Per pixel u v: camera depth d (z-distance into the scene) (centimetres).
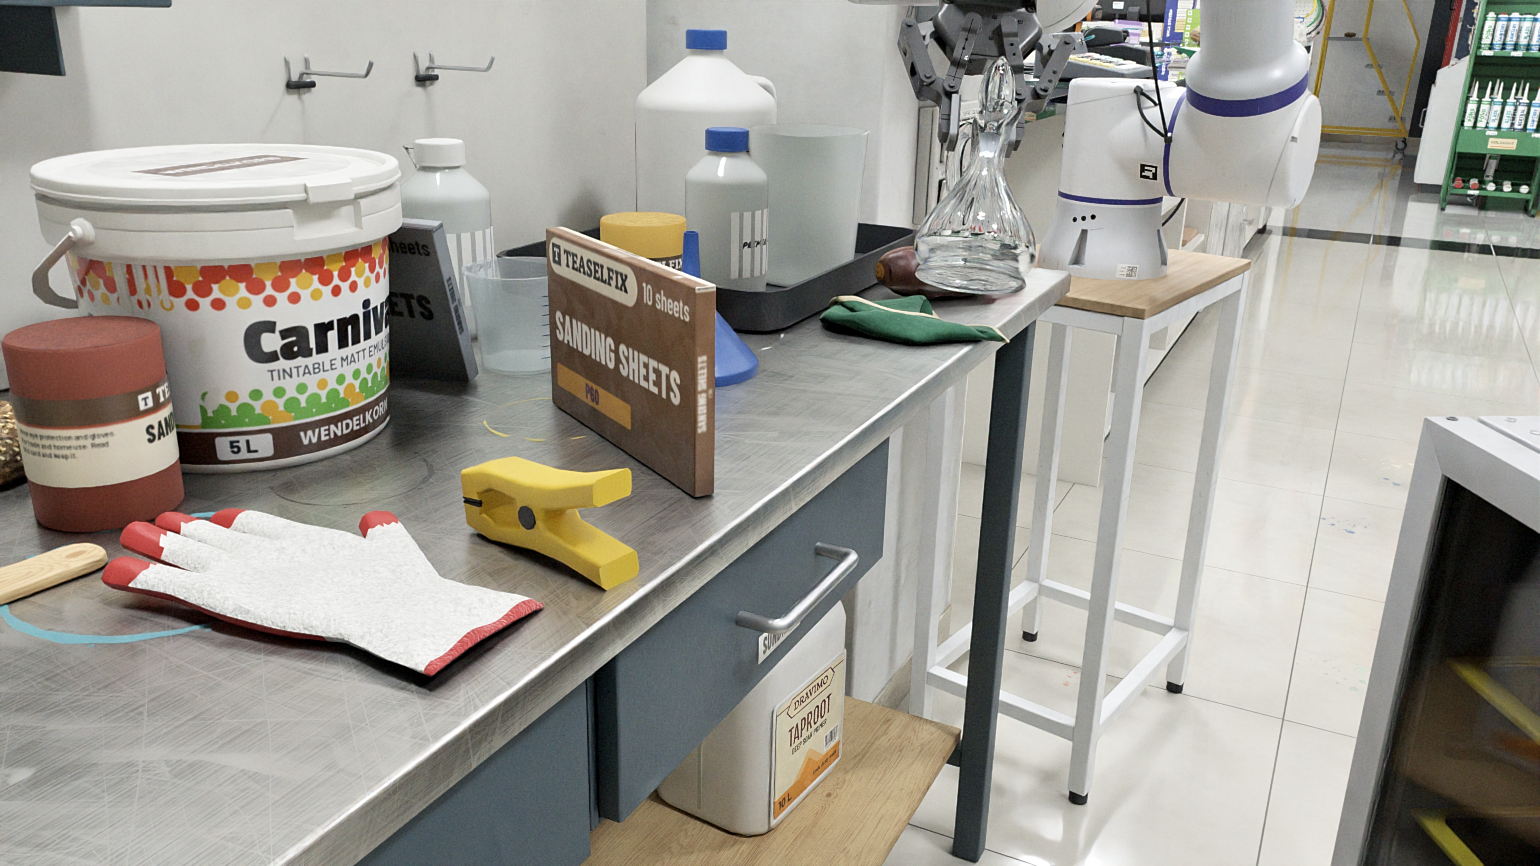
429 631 60.7
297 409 83.6
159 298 78.1
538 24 151.6
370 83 128.5
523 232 155.8
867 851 150.9
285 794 50.4
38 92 97.6
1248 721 216.8
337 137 125.7
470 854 59.6
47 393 70.9
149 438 74.5
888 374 109.8
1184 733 212.6
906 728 176.8
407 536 71.0
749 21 170.7
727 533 76.9
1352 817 121.8
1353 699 224.7
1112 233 181.7
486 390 102.5
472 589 66.4
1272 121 163.6
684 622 76.2
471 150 144.4
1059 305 173.4
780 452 90.0
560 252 92.9
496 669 60.0
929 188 180.5
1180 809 192.4
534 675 60.1
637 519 77.8
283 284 80.1
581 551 68.9
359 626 61.1
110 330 74.4
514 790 62.1
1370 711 118.5
